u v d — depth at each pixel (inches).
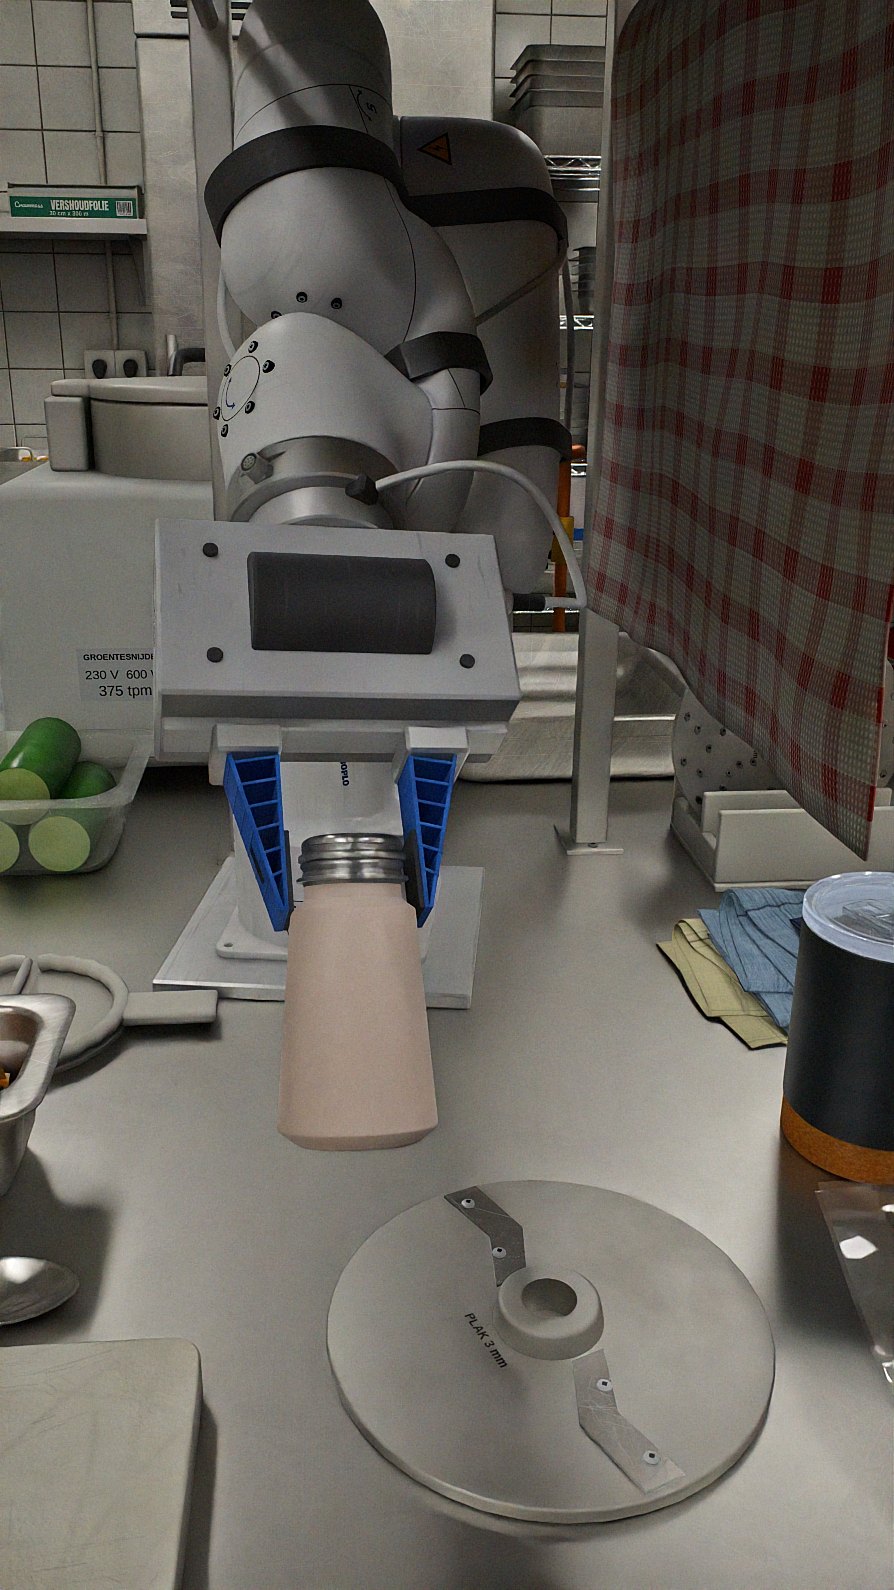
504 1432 17.77
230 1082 26.34
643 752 43.36
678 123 24.64
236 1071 26.73
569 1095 26.00
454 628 19.91
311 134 22.64
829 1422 18.28
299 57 23.72
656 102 26.44
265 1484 17.22
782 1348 19.60
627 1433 17.70
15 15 129.07
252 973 29.90
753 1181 23.43
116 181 135.03
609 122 31.73
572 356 29.70
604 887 35.67
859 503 16.92
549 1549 16.34
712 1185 23.31
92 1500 16.15
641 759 43.48
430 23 48.74
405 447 22.16
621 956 31.76
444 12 48.66
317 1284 20.82
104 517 39.85
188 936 31.67
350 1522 16.69
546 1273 20.19
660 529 26.78
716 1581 15.95
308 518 20.15
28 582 40.33
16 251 136.48
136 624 41.09
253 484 20.61
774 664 20.33
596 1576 16.00
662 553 26.57
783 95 19.45
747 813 34.72
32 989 29.62
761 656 20.94
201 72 30.50
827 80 17.75
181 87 104.51
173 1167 23.67
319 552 20.02
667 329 25.85
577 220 140.39
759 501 20.68
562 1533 16.56
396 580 19.16
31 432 142.91
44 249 136.65
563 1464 17.27
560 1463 17.29
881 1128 22.85
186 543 19.54
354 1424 18.17
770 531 20.25
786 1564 16.17
